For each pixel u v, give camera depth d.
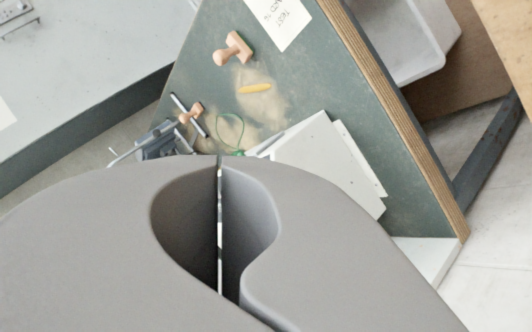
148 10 1.460
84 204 0.051
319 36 0.506
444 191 0.542
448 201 0.544
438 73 1.044
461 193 0.597
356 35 0.492
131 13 1.422
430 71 0.843
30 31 1.220
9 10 1.172
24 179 1.510
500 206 0.573
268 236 0.061
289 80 0.622
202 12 0.686
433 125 1.174
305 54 0.551
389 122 0.510
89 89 1.307
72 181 0.062
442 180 0.543
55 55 1.258
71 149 1.635
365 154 0.594
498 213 0.561
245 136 0.891
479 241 0.536
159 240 0.060
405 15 1.001
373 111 0.520
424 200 0.555
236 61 0.709
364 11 1.097
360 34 0.533
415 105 1.186
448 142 0.964
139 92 1.559
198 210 0.081
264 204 0.064
